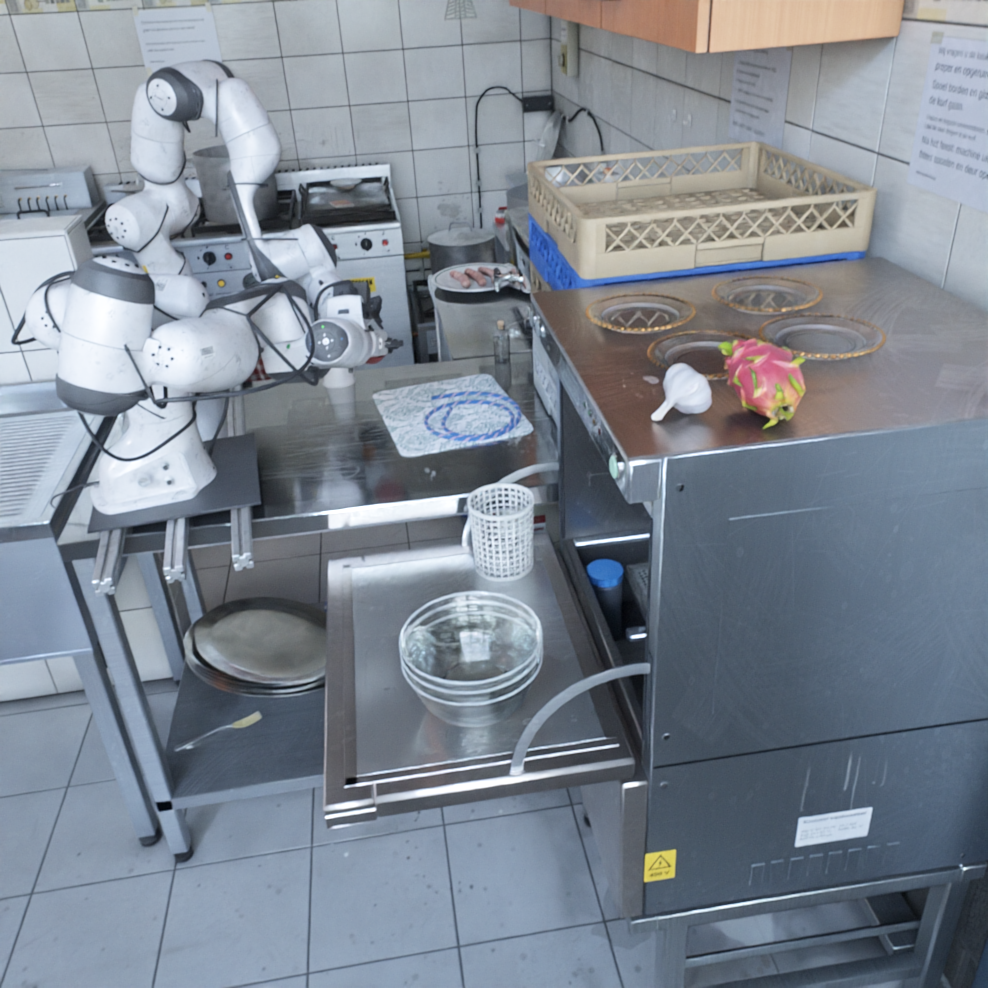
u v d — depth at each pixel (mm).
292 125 3952
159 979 1849
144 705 1865
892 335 1252
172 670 2547
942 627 1185
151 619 2521
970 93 1321
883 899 1721
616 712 1311
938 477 1068
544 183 1719
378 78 3910
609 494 1669
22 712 2541
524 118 4074
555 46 3866
